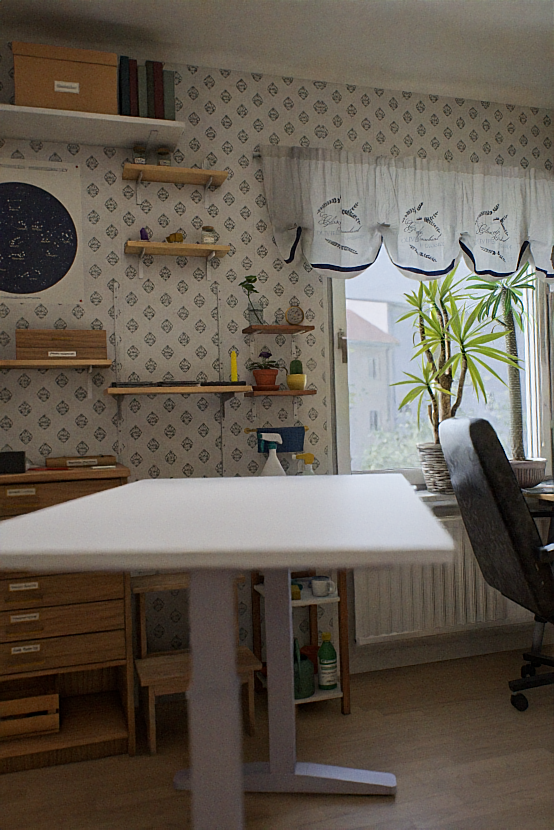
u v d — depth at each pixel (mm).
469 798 1969
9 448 2554
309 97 2921
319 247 2882
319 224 2870
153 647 2701
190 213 2764
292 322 2793
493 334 2987
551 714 2493
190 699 1118
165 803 1991
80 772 2182
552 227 3170
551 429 3383
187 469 2749
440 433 2669
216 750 1116
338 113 2959
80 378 2632
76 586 2224
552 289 3240
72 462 2413
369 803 1959
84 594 2231
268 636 2024
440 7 2518
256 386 2725
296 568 1103
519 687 2530
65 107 2398
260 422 2841
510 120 3215
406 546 976
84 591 2232
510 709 2546
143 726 2497
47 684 2571
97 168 2659
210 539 1082
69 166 2628
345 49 2788
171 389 2498
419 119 3074
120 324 2678
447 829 1826
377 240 2932
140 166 2580
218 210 2799
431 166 3043
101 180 2663
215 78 2801
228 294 2807
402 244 2990
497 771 2111
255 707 2632
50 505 2204
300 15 2542
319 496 1615
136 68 2506
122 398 2515
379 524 1178
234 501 1568
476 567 3038
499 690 2721
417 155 3069
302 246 2853
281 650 2021
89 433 2639
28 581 2182
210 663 1121
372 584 2889
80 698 2568
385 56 2852
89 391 2630
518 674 2880
